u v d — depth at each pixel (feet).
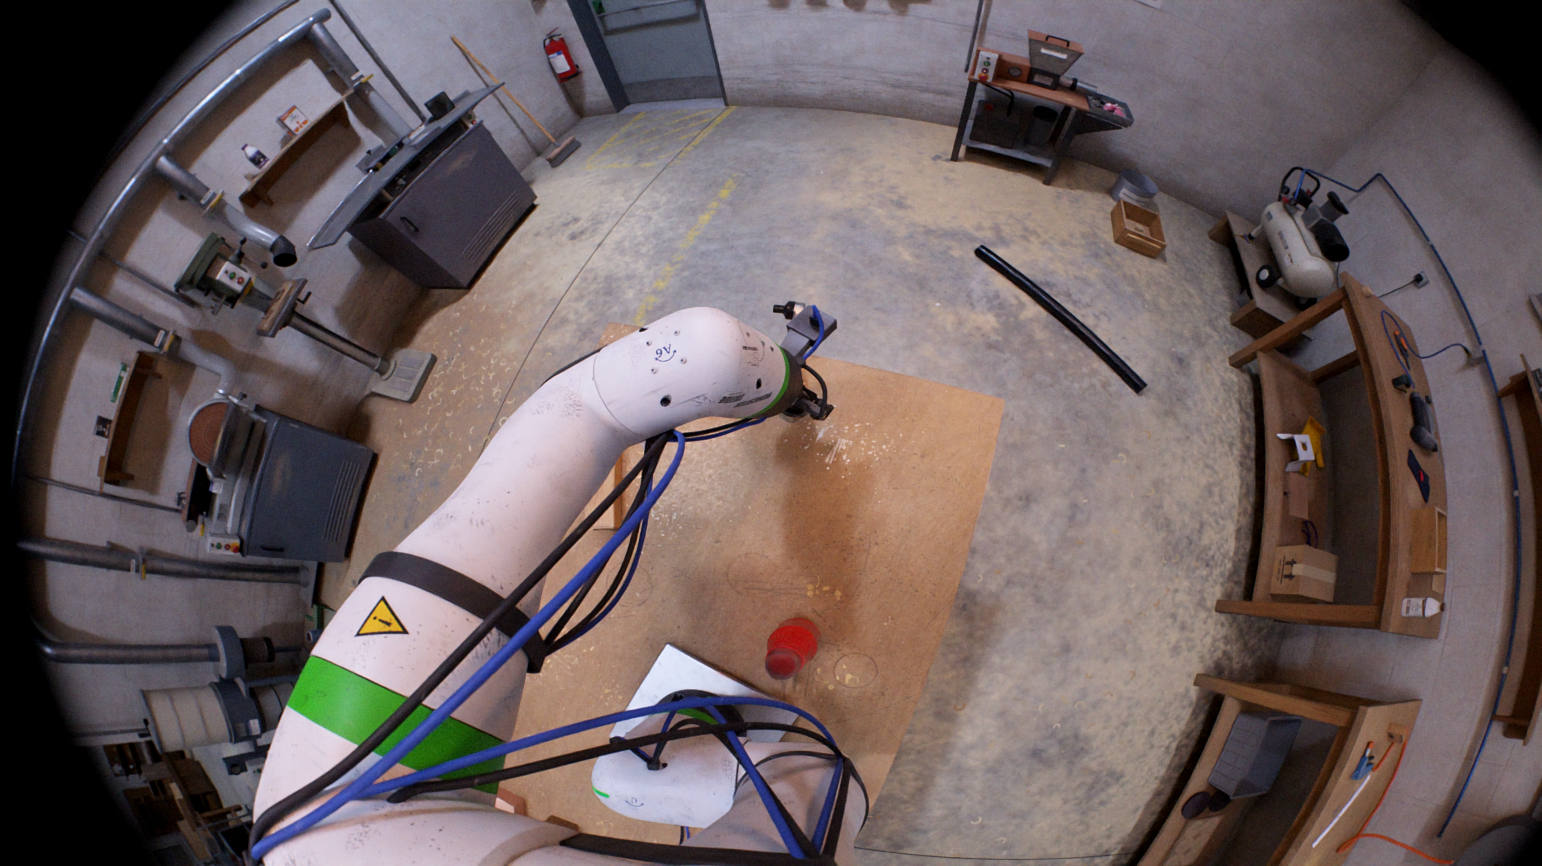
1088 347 5.567
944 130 6.773
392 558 0.537
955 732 4.525
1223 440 5.246
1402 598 1.919
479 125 4.049
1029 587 4.891
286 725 0.244
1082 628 4.757
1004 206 6.199
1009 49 4.404
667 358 1.032
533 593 0.752
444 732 0.412
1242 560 4.848
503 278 6.108
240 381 2.937
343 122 2.287
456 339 5.857
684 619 2.181
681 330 1.020
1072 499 5.107
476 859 0.231
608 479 2.253
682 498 2.321
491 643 0.578
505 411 5.509
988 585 4.910
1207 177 5.470
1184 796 3.483
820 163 6.480
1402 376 2.228
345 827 0.181
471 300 6.039
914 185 6.308
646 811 1.175
